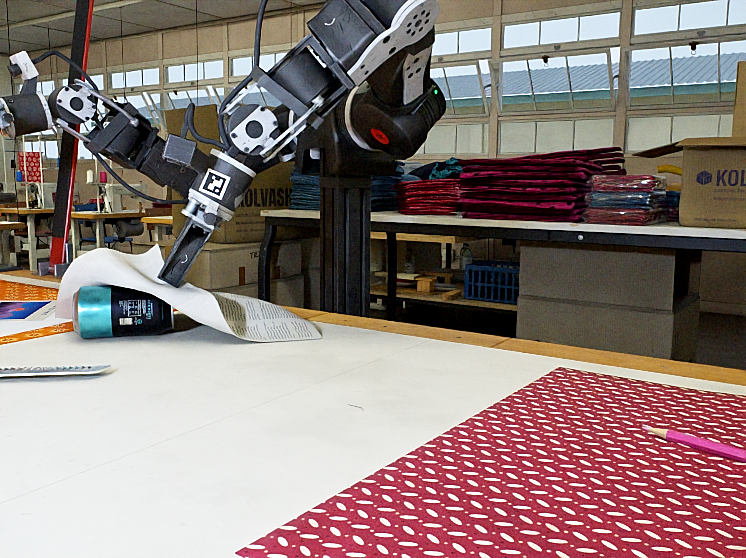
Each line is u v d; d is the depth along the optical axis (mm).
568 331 2588
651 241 2015
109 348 730
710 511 378
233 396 573
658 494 398
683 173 2010
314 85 761
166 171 1095
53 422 509
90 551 334
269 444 470
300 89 761
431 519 366
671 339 2381
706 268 5846
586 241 2119
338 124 1029
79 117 1022
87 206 7253
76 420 513
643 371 660
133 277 762
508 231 2255
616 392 590
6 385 598
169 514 371
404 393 585
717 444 455
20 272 1304
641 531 356
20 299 1012
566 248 2547
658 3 5813
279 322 812
